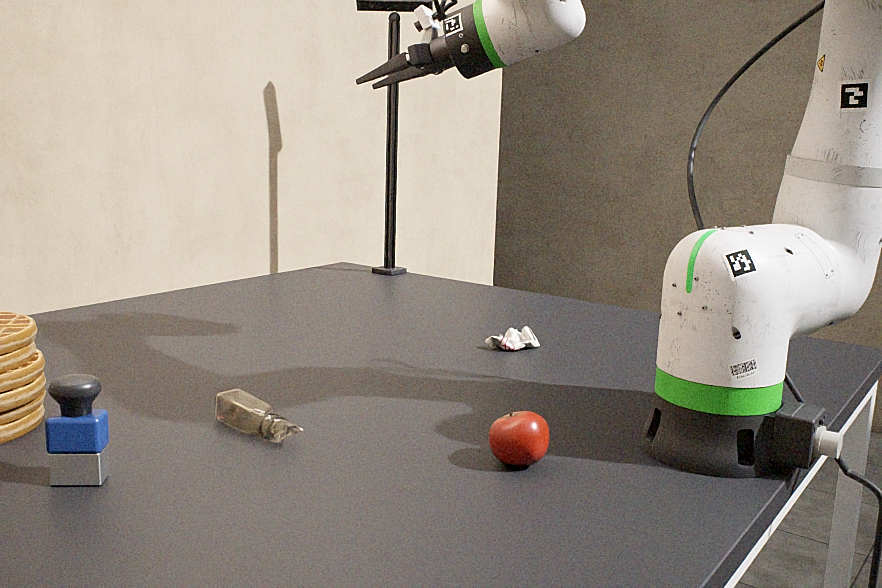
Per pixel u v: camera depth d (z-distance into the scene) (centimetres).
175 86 177.1
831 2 94.0
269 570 67.3
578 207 427.1
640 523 77.4
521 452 86.8
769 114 365.4
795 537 261.7
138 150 172.3
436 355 130.8
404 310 161.1
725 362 87.0
